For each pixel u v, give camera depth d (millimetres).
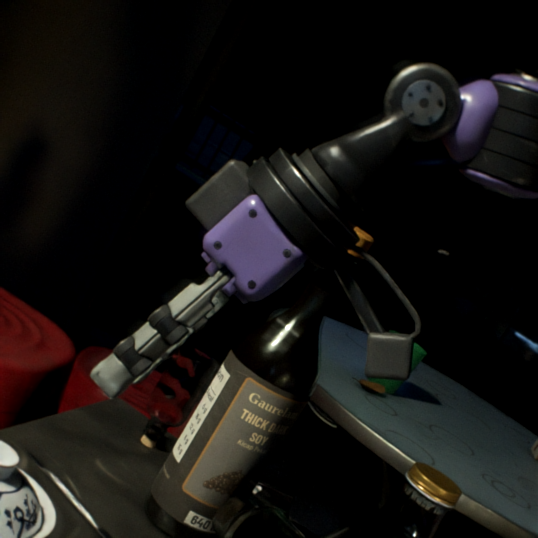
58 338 1339
